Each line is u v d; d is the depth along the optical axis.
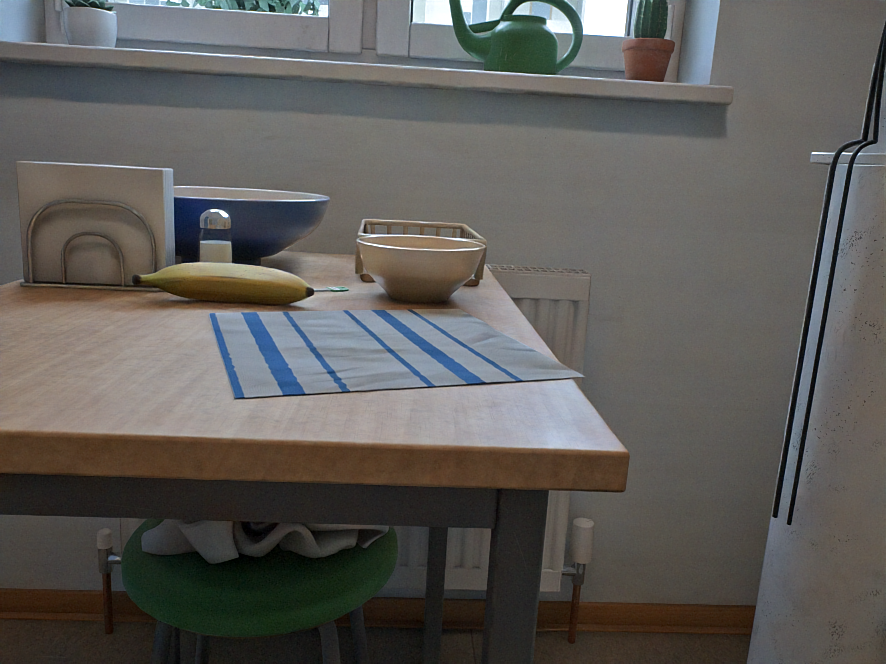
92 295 0.739
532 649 0.466
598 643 1.431
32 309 0.663
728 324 1.369
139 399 0.442
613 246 1.327
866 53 1.272
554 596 1.478
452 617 1.465
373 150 1.272
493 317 0.741
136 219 0.765
